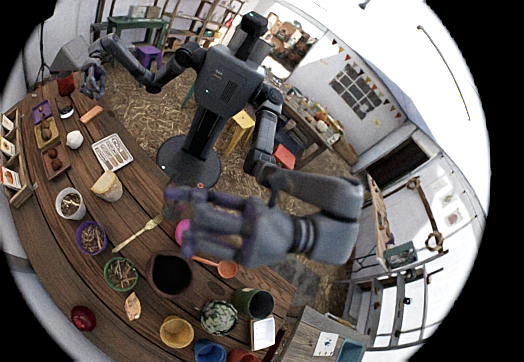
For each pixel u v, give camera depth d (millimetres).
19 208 182
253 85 656
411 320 567
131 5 1226
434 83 1041
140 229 428
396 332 508
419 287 791
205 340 310
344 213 198
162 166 1157
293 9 2912
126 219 418
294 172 333
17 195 168
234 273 473
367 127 3745
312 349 427
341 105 3874
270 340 369
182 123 1833
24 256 151
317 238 199
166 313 330
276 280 555
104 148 472
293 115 1873
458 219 707
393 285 1134
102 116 526
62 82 384
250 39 529
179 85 2198
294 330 476
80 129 445
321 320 540
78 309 172
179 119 1842
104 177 410
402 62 1686
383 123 3394
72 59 619
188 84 2321
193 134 1182
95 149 450
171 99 1954
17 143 202
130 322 262
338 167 3632
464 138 658
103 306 246
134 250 386
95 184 393
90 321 173
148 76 720
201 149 1291
